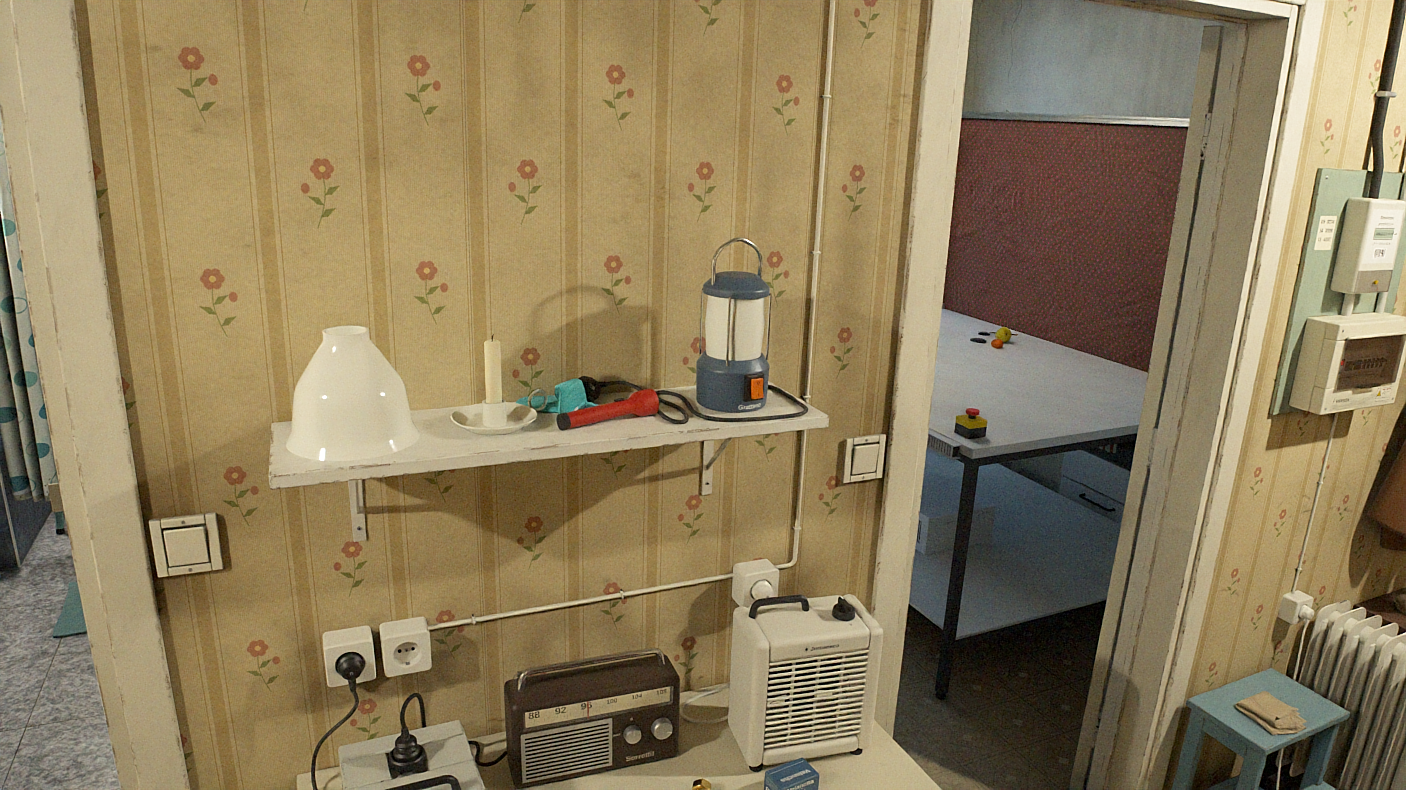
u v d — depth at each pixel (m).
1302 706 2.187
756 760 1.395
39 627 3.099
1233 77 1.880
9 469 3.412
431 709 1.422
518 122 1.232
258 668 1.293
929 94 1.464
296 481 1.050
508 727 1.353
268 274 1.159
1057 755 2.686
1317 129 1.883
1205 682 2.279
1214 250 1.975
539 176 1.264
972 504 2.752
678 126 1.324
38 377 3.367
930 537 3.422
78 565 1.159
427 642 1.342
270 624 1.283
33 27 0.976
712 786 1.378
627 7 1.247
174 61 1.052
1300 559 2.298
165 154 1.075
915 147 1.494
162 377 1.140
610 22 1.244
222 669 1.272
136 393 1.133
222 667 1.271
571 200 1.291
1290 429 2.129
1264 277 1.923
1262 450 2.105
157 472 1.168
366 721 1.383
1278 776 2.391
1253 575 2.233
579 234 1.309
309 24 1.099
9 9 0.972
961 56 1.483
